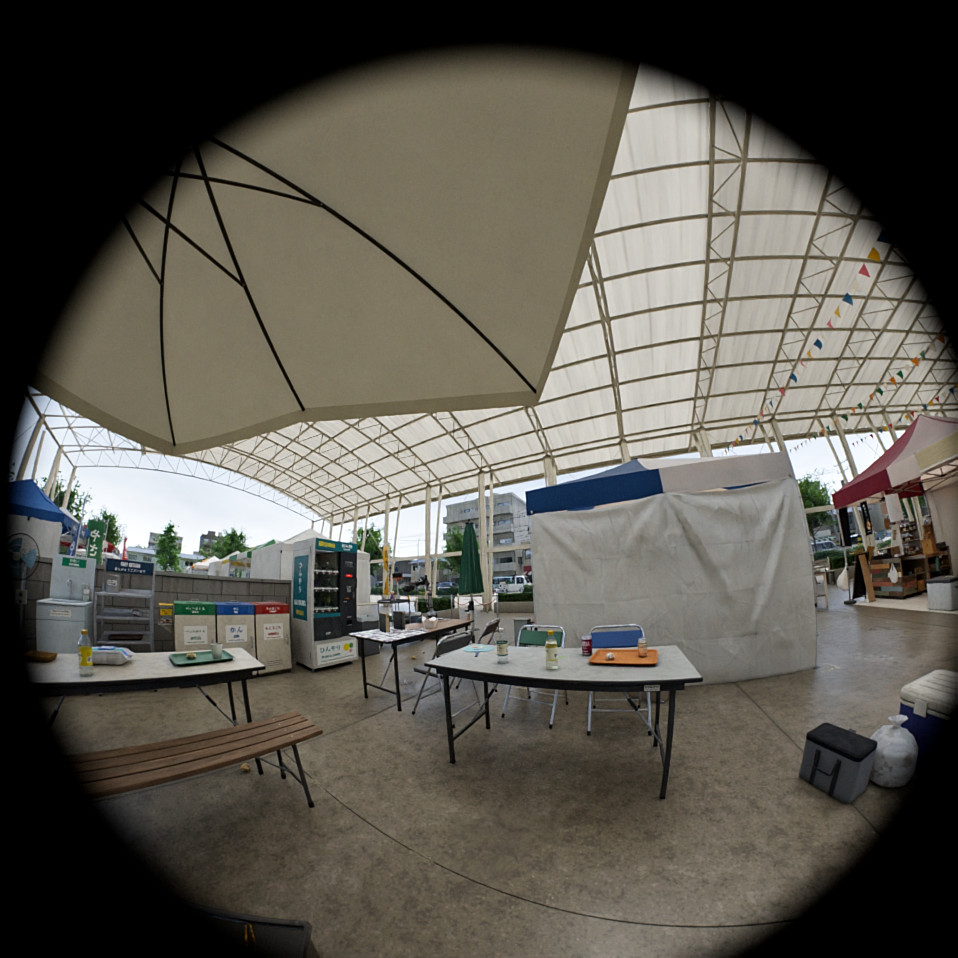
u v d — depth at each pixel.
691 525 2.191
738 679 1.778
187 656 0.894
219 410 1.178
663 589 2.273
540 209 0.511
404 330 1.072
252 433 1.338
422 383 1.335
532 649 1.749
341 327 0.994
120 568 1.265
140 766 0.304
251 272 0.641
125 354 0.549
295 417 1.367
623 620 2.402
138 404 0.823
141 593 1.447
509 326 1.051
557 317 0.920
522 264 0.727
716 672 1.899
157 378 0.821
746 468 2.044
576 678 1.132
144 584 1.604
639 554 2.441
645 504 2.481
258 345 0.957
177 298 0.555
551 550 2.831
